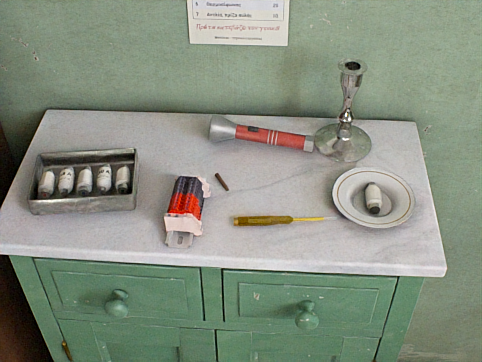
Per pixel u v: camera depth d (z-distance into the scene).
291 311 0.882
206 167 0.918
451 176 1.072
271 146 0.949
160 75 0.980
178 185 0.832
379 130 0.971
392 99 0.973
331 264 0.784
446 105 0.971
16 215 0.856
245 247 0.805
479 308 1.329
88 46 0.953
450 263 1.232
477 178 1.070
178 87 0.993
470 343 1.426
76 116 1.016
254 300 0.870
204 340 0.965
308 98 0.986
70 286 0.888
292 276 0.831
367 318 0.879
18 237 0.826
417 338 1.426
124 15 0.911
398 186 0.857
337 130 0.933
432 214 0.838
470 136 1.008
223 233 0.823
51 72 0.992
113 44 0.947
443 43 0.896
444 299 1.316
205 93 0.997
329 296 0.850
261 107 1.006
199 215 0.839
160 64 0.965
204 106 1.015
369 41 0.905
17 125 1.077
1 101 1.042
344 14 0.879
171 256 0.800
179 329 0.950
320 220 0.836
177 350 1.008
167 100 1.013
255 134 0.932
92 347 1.012
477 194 1.096
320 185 0.885
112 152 0.911
